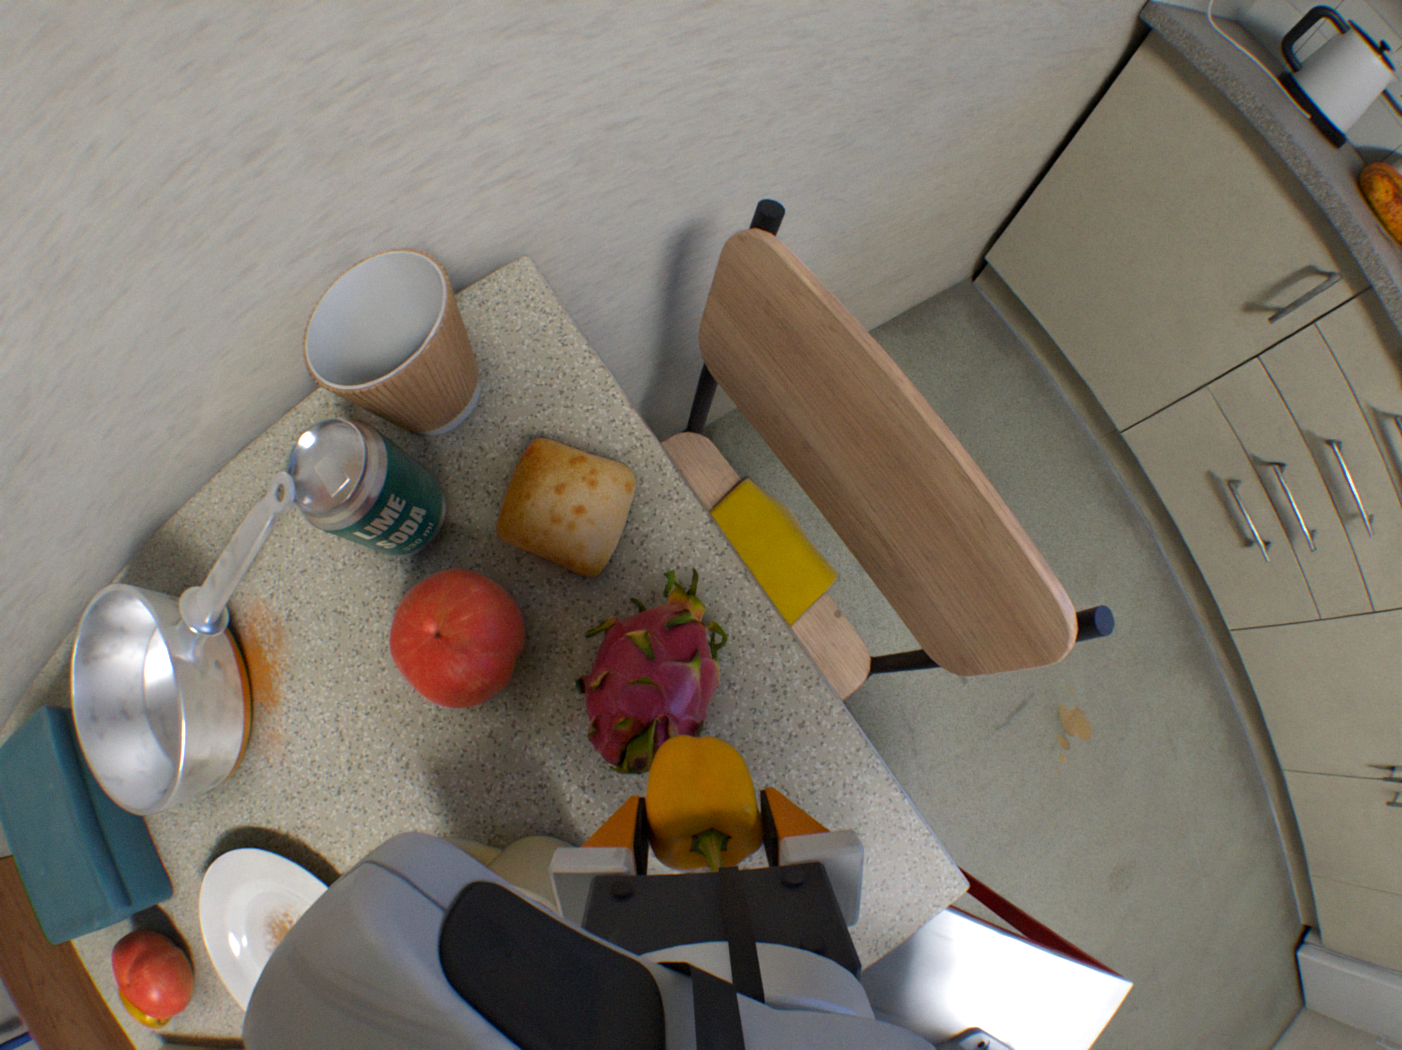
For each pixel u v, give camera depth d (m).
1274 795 1.080
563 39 0.261
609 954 0.060
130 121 0.120
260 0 0.123
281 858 0.283
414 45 0.206
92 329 0.185
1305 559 0.756
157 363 0.247
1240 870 1.055
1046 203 0.920
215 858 0.288
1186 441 0.940
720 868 0.134
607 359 0.689
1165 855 1.057
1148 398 0.980
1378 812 0.651
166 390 0.269
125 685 0.283
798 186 0.573
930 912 0.334
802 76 0.402
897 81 0.464
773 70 0.380
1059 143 0.809
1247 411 0.763
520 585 0.360
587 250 0.480
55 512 0.237
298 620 0.339
